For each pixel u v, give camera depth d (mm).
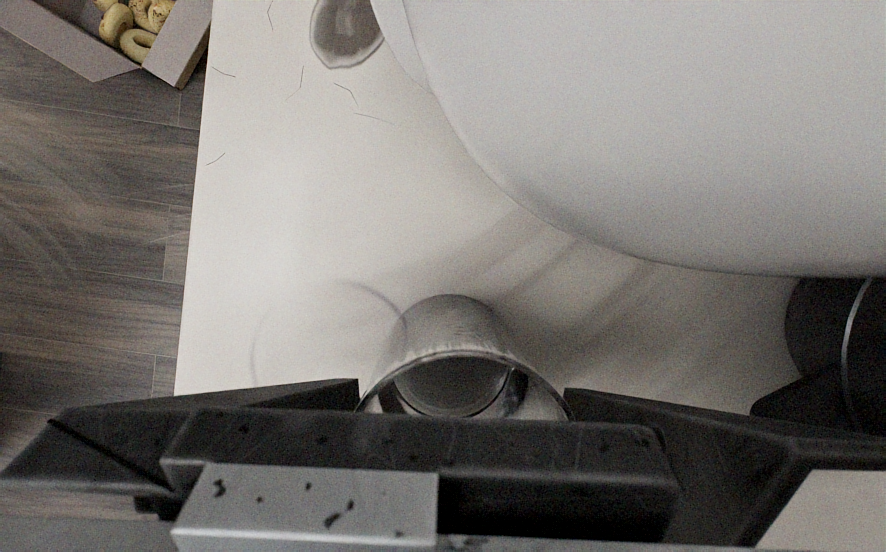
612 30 64
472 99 94
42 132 1096
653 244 101
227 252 220
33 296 1132
